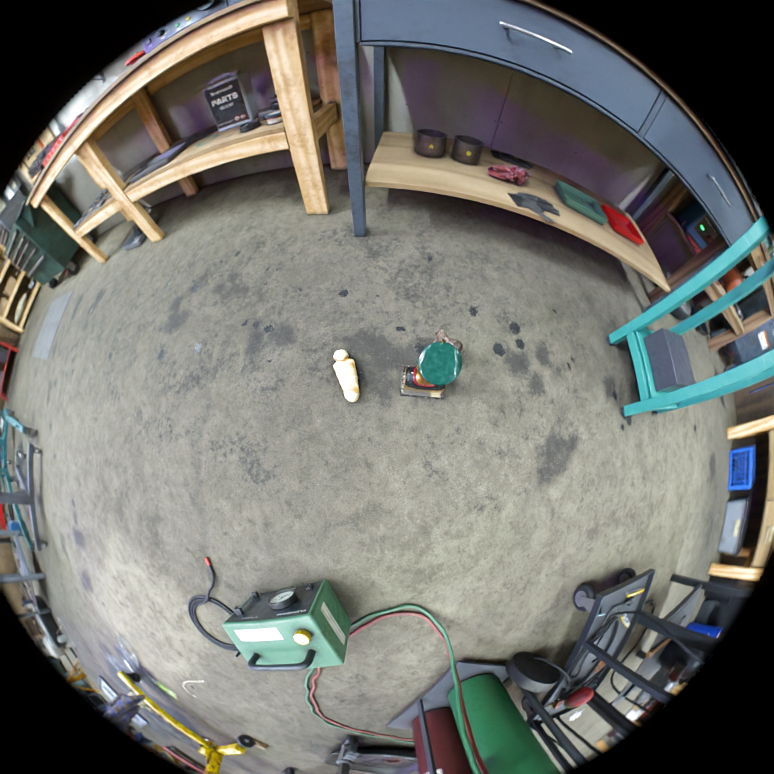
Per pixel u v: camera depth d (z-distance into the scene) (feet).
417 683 1.397
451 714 1.019
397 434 2.052
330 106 1.732
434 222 2.651
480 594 1.688
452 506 1.905
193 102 1.262
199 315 2.357
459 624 1.609
